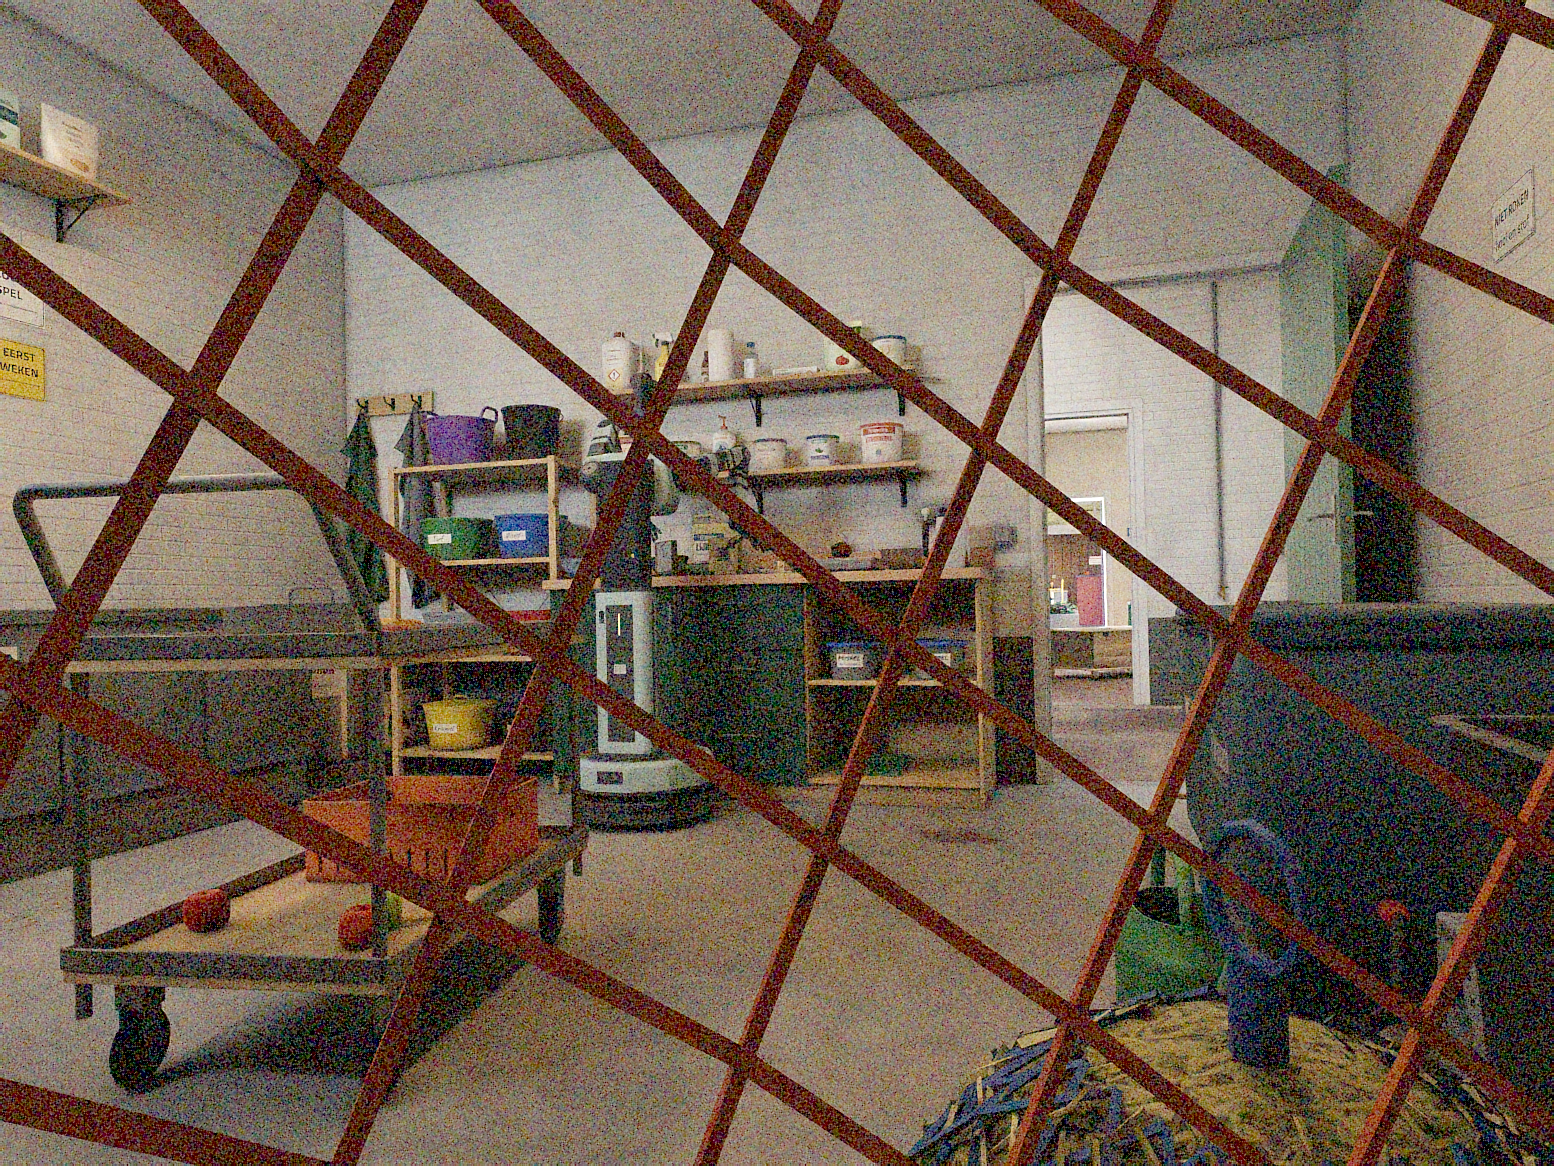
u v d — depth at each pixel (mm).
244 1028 1877
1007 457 195
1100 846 3095
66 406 3702
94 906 2687
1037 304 202
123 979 1573
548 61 167
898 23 3743
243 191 4525
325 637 1523
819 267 4431
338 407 5079
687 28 3746
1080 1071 509
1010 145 4200
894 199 4338
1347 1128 444
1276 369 6751
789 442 4466
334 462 5042
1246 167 3942
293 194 148
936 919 193
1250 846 1861
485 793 164
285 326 4748
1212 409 6863
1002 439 4203
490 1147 1445
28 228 3582
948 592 4249
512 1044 1784
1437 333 2956
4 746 123
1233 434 6824
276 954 1539
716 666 3931
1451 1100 500
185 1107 1581
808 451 4271
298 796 4046
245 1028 1877
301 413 4834
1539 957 937
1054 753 196
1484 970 1077
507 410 4474
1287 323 3747
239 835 3506
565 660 172
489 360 4901
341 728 4399
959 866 2900
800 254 4456
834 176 4414
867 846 3158
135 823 3345
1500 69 2488
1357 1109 458
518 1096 1594
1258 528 6777
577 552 4760
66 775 3081
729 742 3914
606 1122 1508
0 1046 1821
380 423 5078
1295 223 3891
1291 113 3897
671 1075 1653
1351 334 3834
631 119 4440
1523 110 2370
